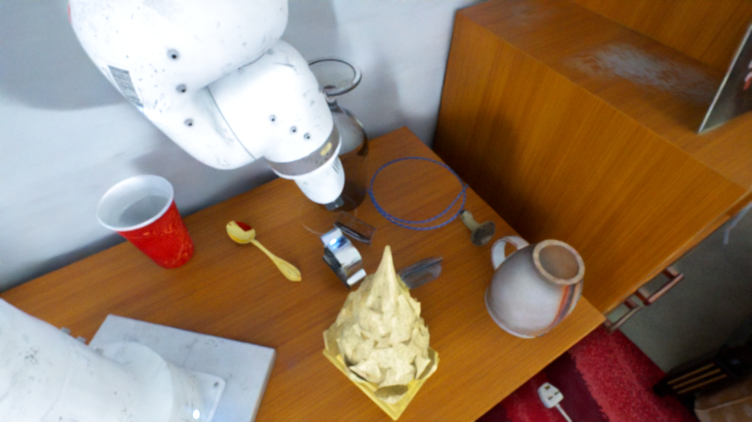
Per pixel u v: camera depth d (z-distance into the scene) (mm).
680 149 390
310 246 515
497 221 541
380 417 388
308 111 314
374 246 515
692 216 408
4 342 189
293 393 402
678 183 406
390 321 293
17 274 503
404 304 285
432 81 675
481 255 506
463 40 589
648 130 409
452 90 663
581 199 524
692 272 1259
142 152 479
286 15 254
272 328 445
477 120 639
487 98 598
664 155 406
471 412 391
